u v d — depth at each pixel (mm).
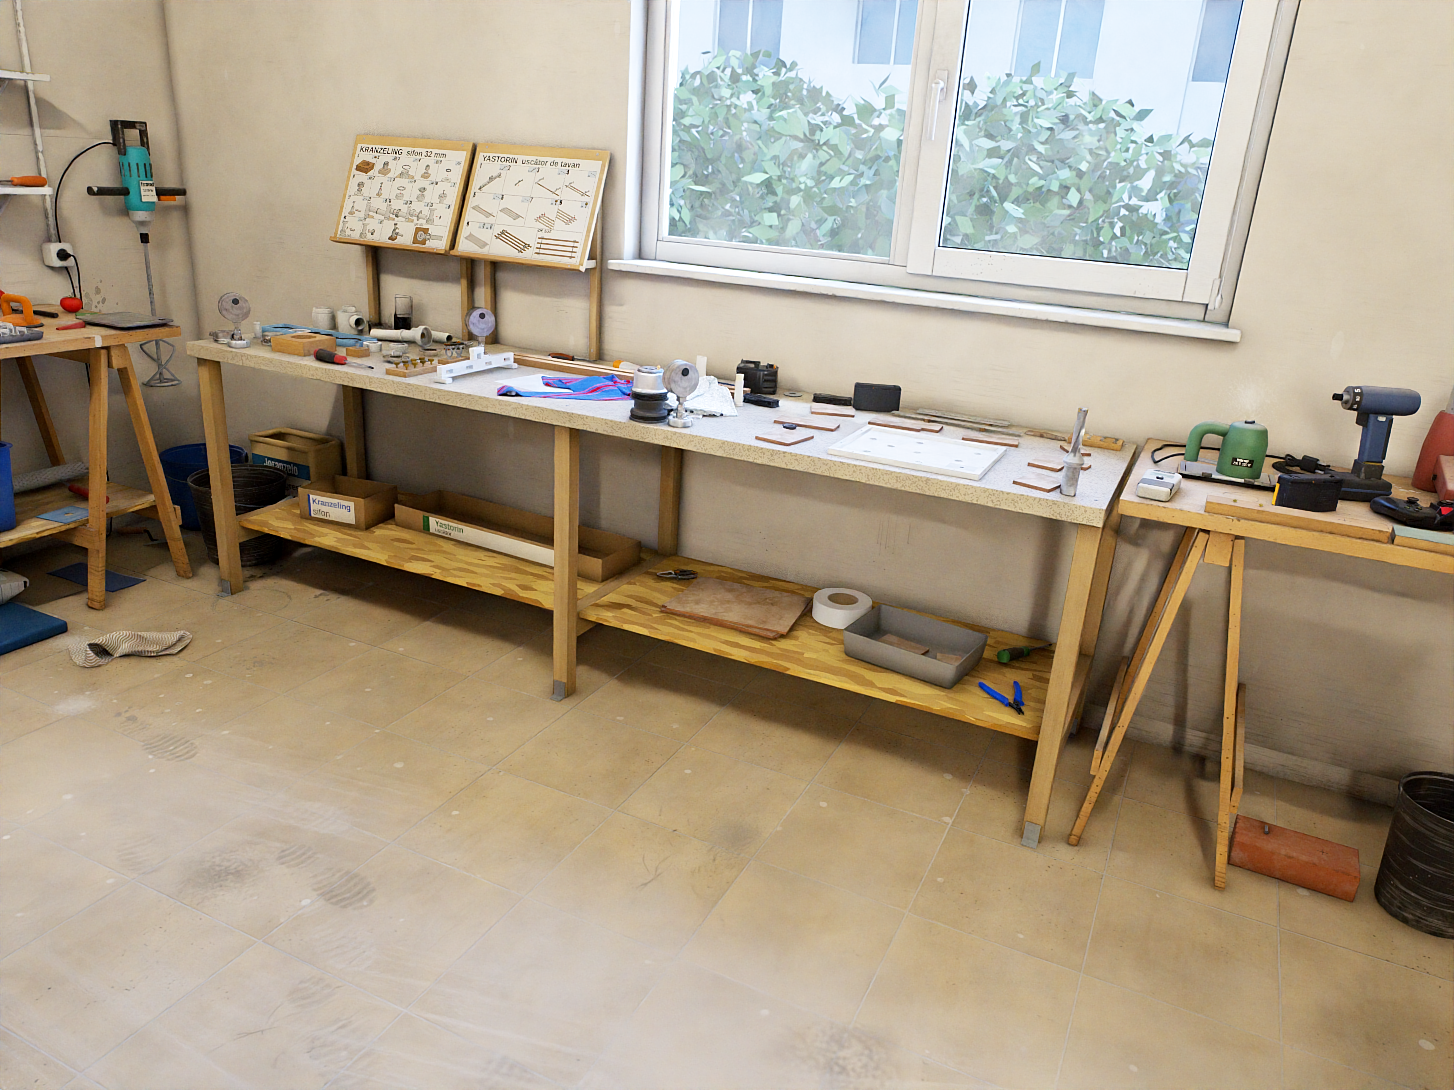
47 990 1738
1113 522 2573
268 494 3423
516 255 3000
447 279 3304
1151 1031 1808
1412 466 2315
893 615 2730
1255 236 2321
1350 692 2501
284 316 3650
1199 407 2468
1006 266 2626
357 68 3226
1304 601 2488
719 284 2908
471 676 2861
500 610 3279
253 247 3622
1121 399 2538
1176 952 2000
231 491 3177
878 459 2224
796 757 2573
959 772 2556
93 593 3092
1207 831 2386
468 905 1998
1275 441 2419
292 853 2109
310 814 2234
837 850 2232
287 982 1788
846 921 2023
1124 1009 1852
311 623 3107
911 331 2713
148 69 3487
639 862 2152
